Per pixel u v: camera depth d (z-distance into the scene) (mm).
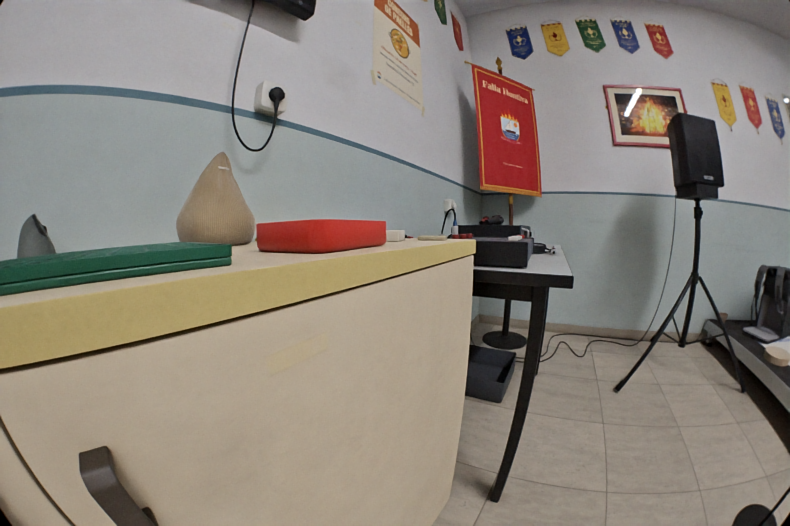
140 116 316
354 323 216
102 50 196
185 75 372
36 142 139
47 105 137
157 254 113
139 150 331
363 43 826
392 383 270
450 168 1549
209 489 99
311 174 707
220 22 394
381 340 249
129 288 80
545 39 1591
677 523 204
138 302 83
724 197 974
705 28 641
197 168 443
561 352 1526
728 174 918
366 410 233
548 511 481
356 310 217
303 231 221
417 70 1173
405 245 324
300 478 161
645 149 1342
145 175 351
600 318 1669
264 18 486
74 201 234
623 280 1554
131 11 208
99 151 261
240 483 118
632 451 588
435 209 1387
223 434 116
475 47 1951
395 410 278
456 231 794
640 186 1413
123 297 77
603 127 1506
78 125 210
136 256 102
